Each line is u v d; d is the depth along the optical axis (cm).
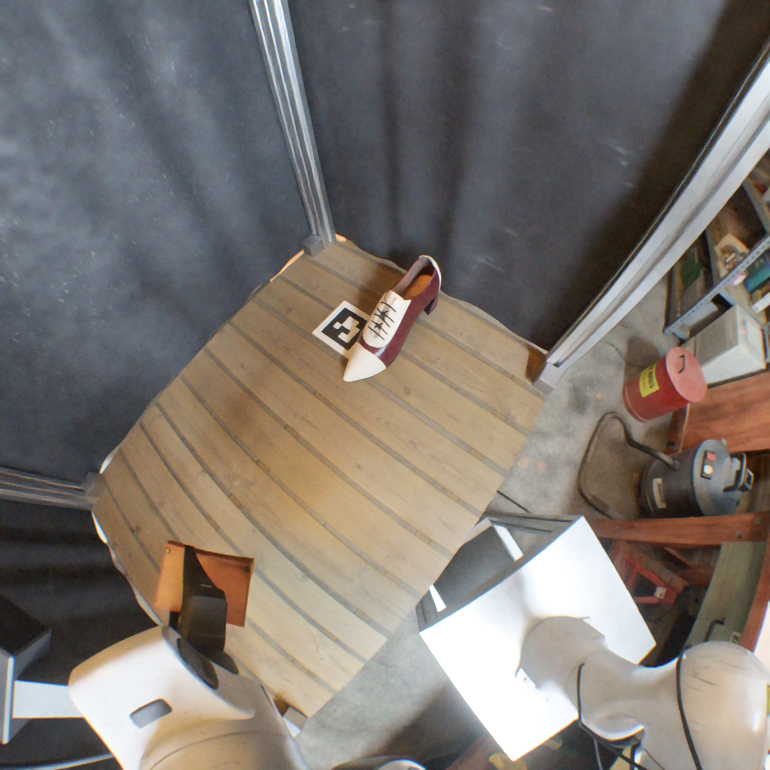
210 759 5.3
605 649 26.5
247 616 35.2
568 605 40.4
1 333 20.7
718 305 122.1
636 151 19.1
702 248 129.8
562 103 20.4
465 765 48.0
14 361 23.5
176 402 51.4
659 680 14.0
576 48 14.9
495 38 18.1
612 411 127.1
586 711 18.6
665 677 13.7
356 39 25.1
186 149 32.0
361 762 8.3
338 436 47.6
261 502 43.3
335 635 34.2
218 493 43.9
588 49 14.3
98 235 27.7
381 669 86.4
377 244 60.6
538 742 27.5
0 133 10.7
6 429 25.0
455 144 32.1
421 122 32.5
